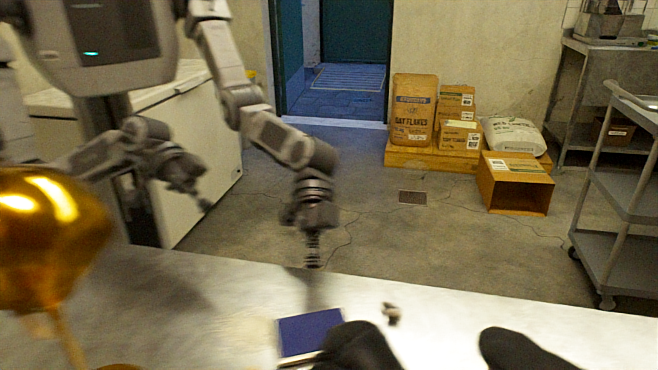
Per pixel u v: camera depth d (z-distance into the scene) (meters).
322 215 0.579
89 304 0.596
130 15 0.826
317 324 0.544
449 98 3.302
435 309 0.582
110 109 1.040
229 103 0.840
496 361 0.491
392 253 2.150
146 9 0.848
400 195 2.716
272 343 0.529
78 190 0.323
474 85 3.516
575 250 2.053
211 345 0.528
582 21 2.947
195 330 0.551
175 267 0.671
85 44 0.788
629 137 2.893
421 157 3.024
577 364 0.499
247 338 0.537
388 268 2.040
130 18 0.827
